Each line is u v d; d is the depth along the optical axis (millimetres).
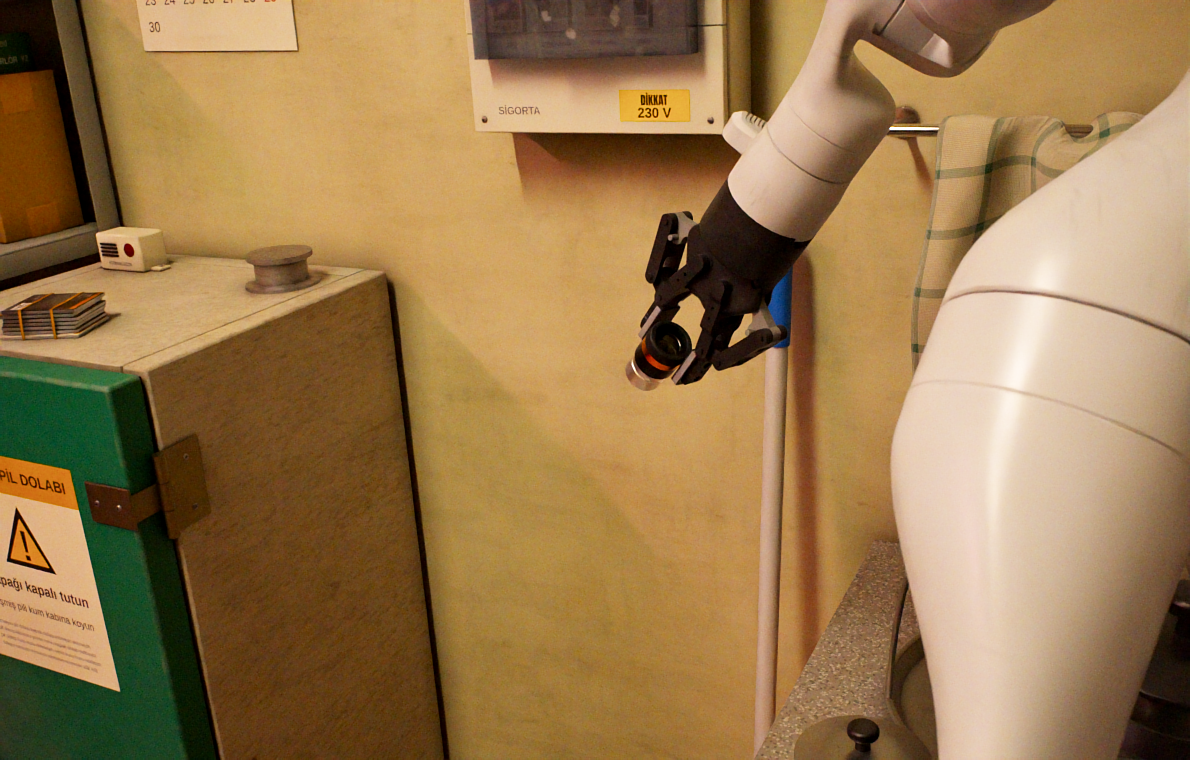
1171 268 319
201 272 1478
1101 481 309
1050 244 333
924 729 926
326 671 1404
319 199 1458
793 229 781
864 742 774
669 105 1118
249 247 1540
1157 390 313
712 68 1086
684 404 1310
